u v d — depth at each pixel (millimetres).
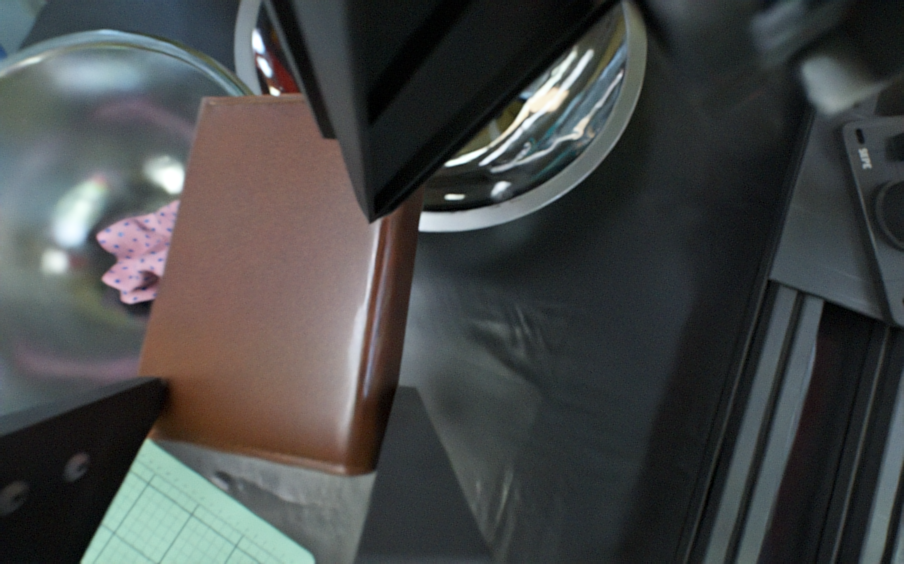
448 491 79
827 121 412
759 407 376
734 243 441
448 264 439
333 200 151
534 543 397
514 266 438
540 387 419
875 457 377
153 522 400
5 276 364
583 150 348
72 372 360
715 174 453
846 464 400
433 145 94
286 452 136
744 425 374
